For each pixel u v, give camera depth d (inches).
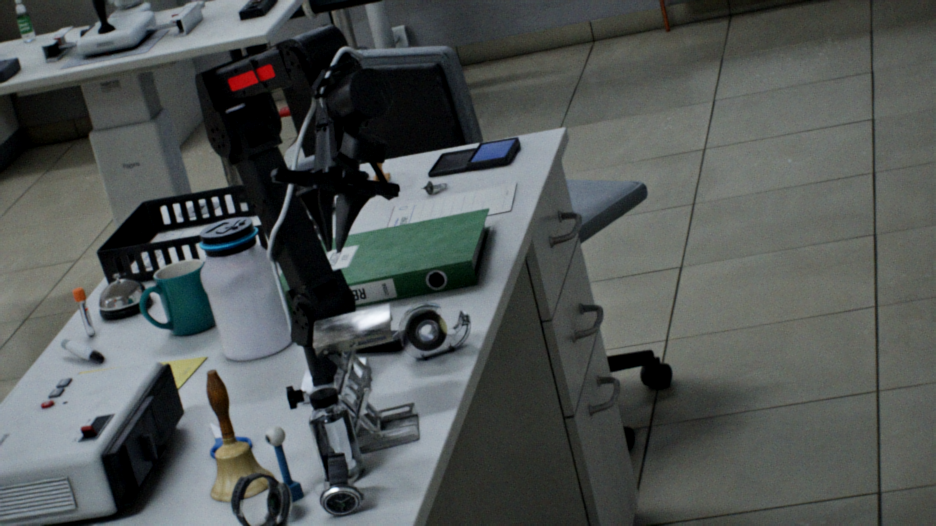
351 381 128.36
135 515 119.30
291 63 118.46
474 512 160.60
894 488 170.53
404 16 317.10
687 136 263.81
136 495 119.64
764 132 258.58
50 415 124.34
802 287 212.17
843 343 197.88
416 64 173.98
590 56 307.17
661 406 194.22
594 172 259.16
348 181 117.94
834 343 198.32
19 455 119.82
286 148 298.72
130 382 126.31
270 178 126.64
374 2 278.02
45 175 314.15
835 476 174.56
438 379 127.35
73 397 126.16
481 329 133.08
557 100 290.60
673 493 178.17
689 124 268.00
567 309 161.03
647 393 197.45
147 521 118.22
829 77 272.81
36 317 256.38
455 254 141.66
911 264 211.32
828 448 179.36
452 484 160.13
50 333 249.78
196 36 224.67
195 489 120.70
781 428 184.74
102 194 298.25
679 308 214.31
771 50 289.57
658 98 281.07
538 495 159.49
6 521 119.69
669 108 276.01
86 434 119.82
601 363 170.23
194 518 117.22
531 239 148.96
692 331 208.30
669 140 263.95
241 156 126.94
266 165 126.66
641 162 258.67
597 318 162.86
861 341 197.40
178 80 315.54
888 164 238.81
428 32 317.37
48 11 322.63
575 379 159.61
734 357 200.46
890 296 205.32
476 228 145.95
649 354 197.10
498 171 161.34
